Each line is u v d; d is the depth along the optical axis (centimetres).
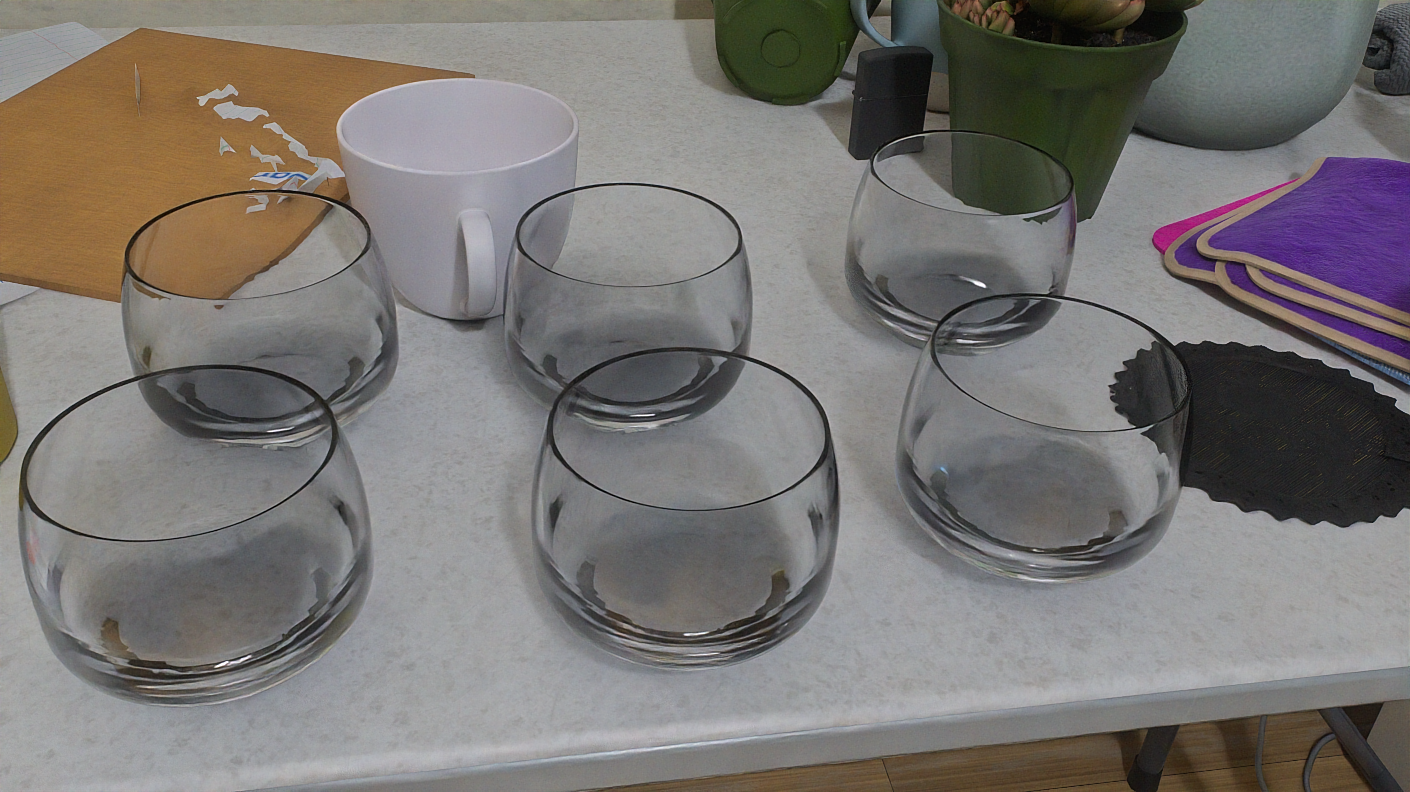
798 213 64.9
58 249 57.8
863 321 56.7
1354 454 50.1
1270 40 67.5
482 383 51.7
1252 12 67.0
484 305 50.7
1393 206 62.9
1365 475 49.0
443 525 44.6
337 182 63.9
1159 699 40.4
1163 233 64.3
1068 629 41.8
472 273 48.5
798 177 68.3
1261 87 68.8
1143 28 64.4
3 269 56.2
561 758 37.4
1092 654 41.0
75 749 36.3
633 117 73.7
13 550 42.7
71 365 51.5
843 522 45.7
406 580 42.4
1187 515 46.8
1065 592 43.2
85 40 79.1
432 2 86.0
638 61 80.8
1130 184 69.3
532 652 40.0
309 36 81.8
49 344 52.6
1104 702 40.1
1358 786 135.4
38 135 67.2
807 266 60.5
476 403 50.5
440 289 52.8
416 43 81.6
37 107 70.0
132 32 79.7
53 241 58.3
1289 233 60.0
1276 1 66.6
